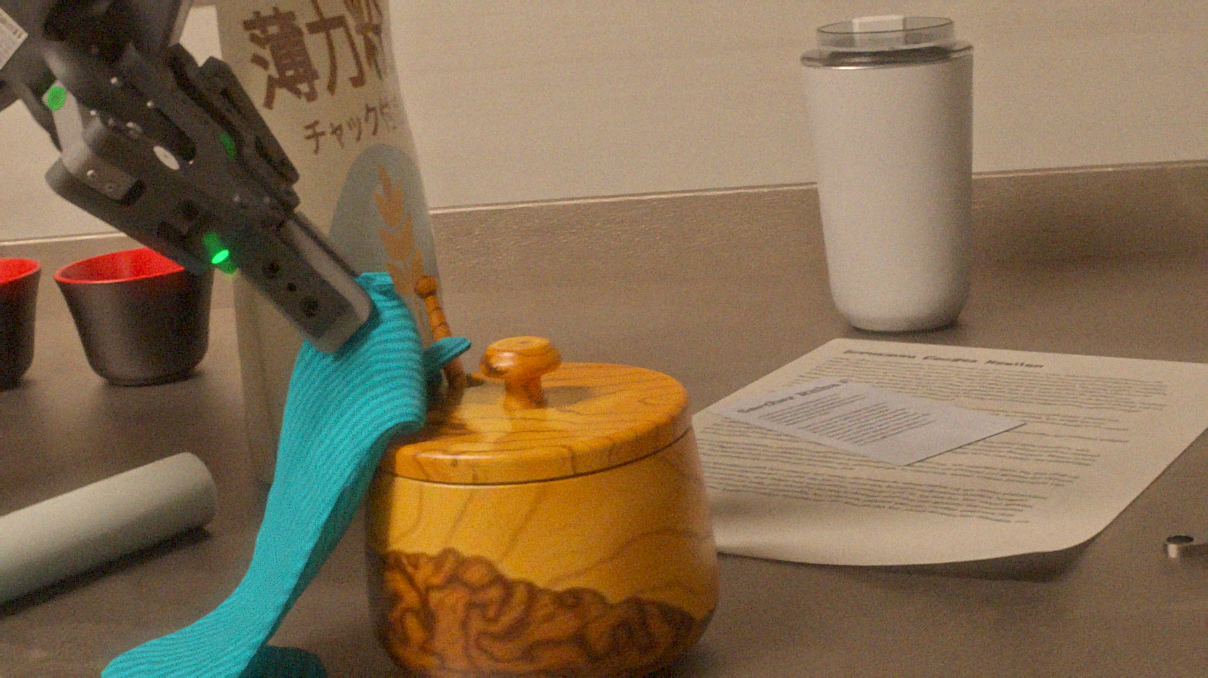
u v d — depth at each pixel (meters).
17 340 1.018
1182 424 0.785
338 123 0.814
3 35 0.555
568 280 1.143
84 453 0.891
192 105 0.585
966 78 0.941
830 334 0.982
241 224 0.570
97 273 1.040
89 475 0.856
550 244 1.139
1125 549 0.660
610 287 1.132
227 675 0.561
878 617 0.624
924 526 0.700
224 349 1.069
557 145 1.135
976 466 0.760
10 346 1.015
